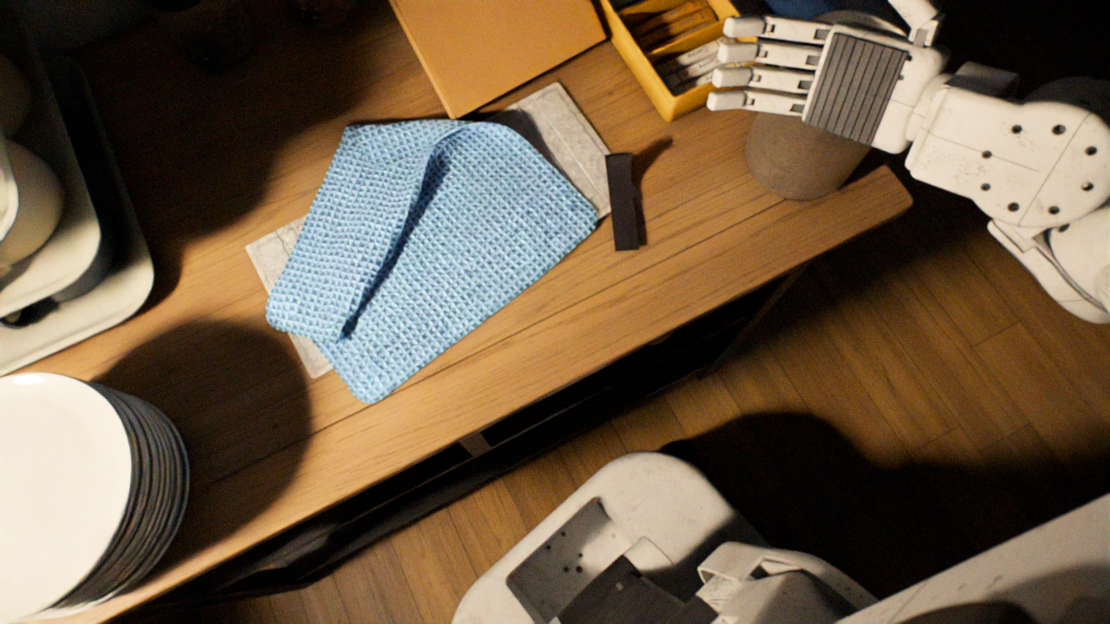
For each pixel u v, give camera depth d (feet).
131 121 2.582
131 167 2.518
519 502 4.811
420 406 2.201
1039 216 1.463
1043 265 1.552
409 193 2.376
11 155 1.987
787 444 4.891
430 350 2.251
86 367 2.274
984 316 5.159
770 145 2.236
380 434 2.175
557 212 2.393
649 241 2.367
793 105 1.898
